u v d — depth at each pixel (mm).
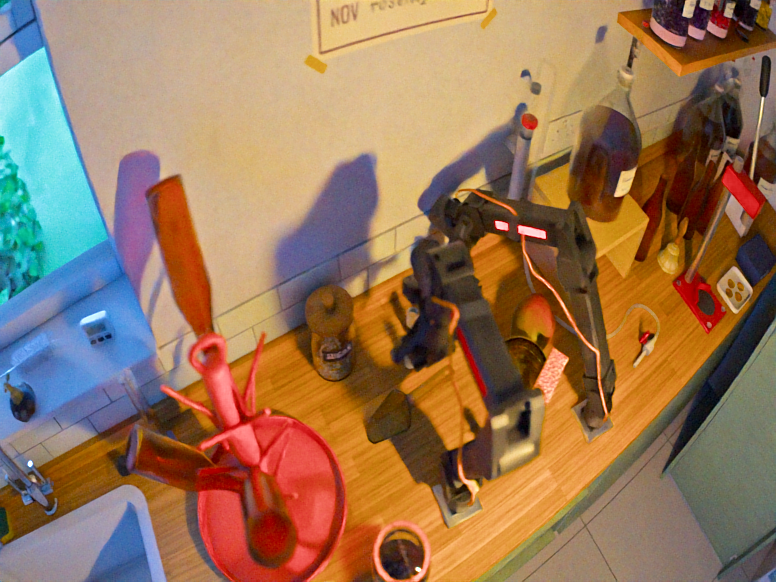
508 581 1790
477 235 1065
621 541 1846
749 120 1599
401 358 913
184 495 1034
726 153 1496
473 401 1175
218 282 1005
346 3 785
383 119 986
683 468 1817
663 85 1469
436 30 915
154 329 977
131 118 696
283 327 1187
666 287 1363
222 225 928
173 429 1117
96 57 602
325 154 963
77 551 1015
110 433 1046
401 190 1136
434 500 1049
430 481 1072
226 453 1085
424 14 877
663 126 1621
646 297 1341
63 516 965
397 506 1042
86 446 1022
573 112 1296
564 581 1776
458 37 951
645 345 1228
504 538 1001
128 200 777
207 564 955
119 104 670
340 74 870
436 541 1001
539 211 950
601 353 996
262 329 1151
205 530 980
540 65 1118
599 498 1954
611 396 1077
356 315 1285
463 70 1012
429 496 1054
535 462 1092
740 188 1057
